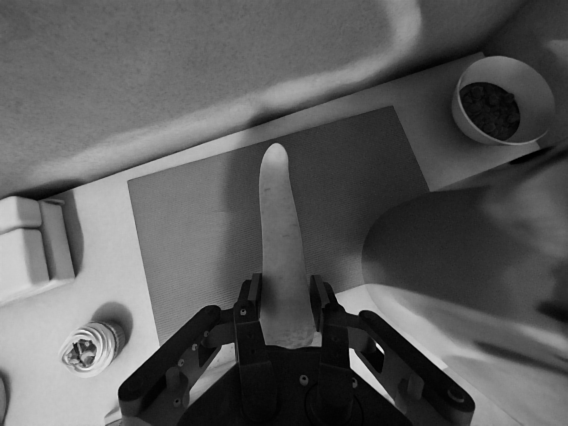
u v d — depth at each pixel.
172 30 0.213
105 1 0.175
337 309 0.134
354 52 0.327
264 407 0.076
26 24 0.170
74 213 0.370
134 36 0.206
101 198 0.374
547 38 0.342
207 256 0.352
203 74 0.273
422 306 0.195
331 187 0.370
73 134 0.288
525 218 0.119
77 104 0.250
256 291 0.153
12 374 0.328
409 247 0.221
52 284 0.316
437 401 0.087
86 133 0.294
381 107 0.400
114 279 0.352
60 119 0.260
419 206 0.246
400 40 0.337
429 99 0.402
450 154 0.384
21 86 0.211
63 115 0.257
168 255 0.352
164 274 0.348
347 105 0.401
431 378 0.094
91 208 0.371
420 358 0.103
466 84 0.373
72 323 0.341
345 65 0.348
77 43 0.195
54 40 0.186
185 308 0.339
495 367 0.131
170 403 0.089
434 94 0.404
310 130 0.387
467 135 0.352
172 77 0.261
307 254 0.352
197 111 0.330
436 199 0.222
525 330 0.109
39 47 0.187
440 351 0.193
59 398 0.323
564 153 0.123
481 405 0.804
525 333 0.109
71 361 0.288
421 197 0.273
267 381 0.083
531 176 0.131
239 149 0.382
